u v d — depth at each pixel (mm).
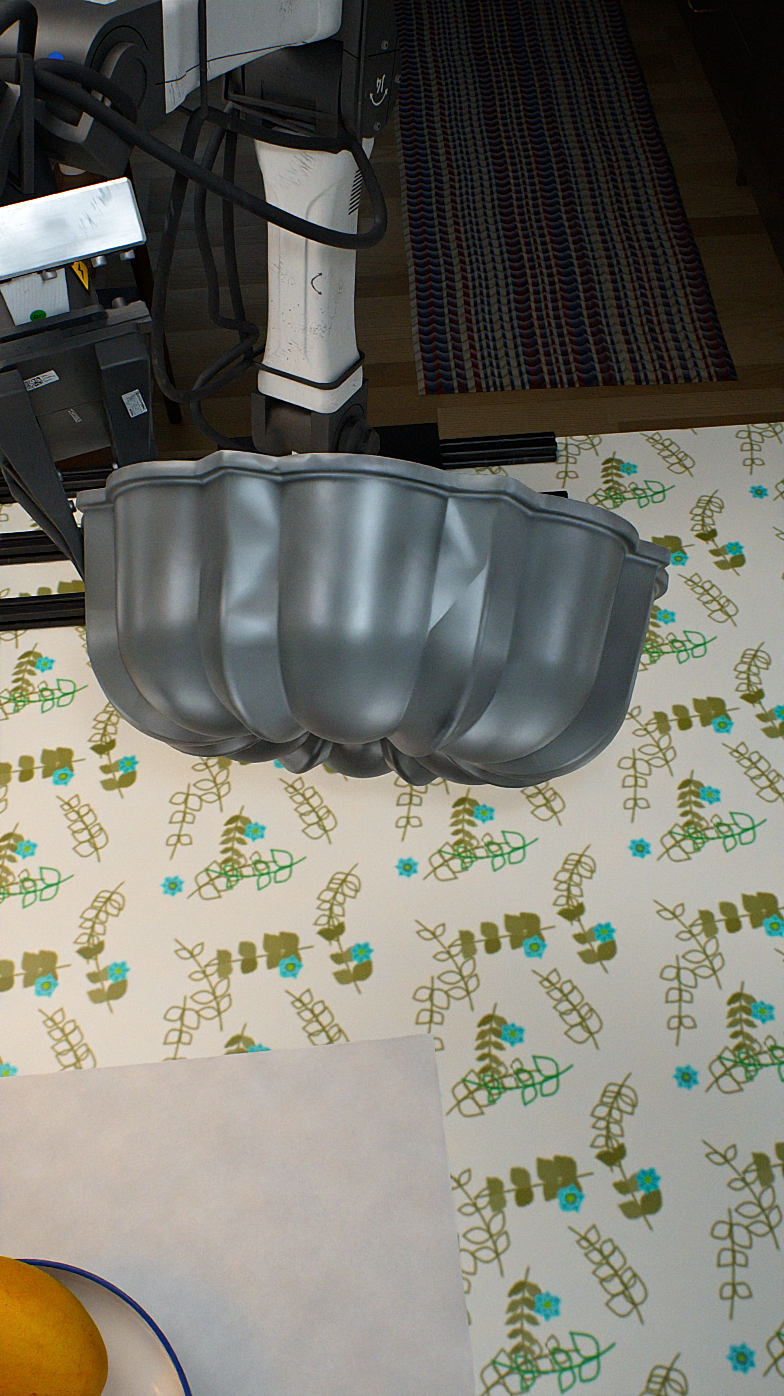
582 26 3230
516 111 3007
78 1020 855
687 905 891
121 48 555
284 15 687
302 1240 771
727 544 1080
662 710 985
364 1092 822
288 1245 769
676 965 866
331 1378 727
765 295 2601
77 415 575
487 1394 720
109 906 903
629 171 2855
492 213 2776
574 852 918
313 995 861
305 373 907
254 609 456
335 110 763
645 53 3155
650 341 2521
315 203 817
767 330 2539
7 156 534
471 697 460
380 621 448
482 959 873
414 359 2514
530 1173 790
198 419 908
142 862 922
